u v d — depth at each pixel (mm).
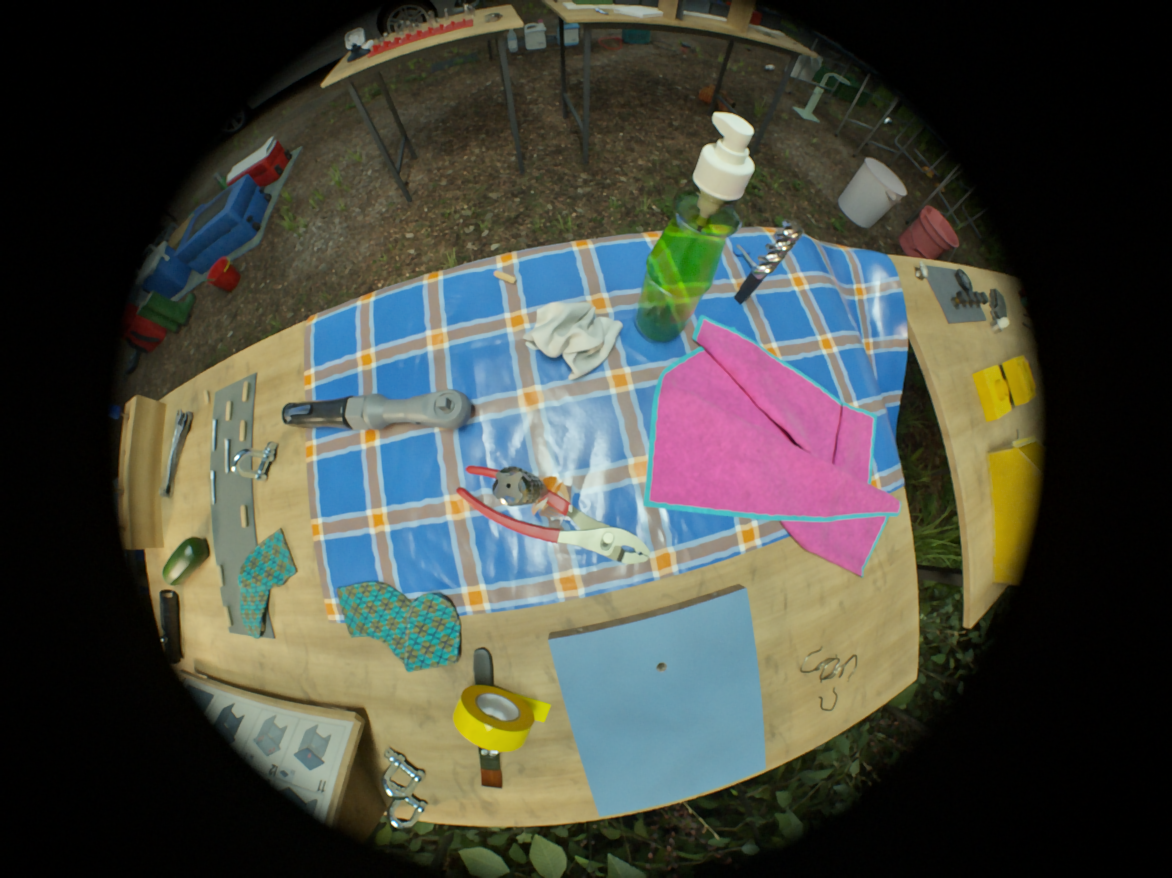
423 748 250
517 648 280
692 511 304
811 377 335
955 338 355
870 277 393
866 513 296
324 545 298
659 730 243
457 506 309
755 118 1566
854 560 286
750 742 234
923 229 1117
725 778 224
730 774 225
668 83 1650
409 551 299
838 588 285
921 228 1128
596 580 294
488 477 315
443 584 292
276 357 349
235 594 277
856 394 327
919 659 636
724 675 255
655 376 335
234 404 333
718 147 136
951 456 321
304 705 235
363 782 218
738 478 307
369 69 649
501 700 250
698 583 292
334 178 1355
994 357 351
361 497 310
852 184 1217
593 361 331
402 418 298
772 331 347
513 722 216
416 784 218
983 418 325
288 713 229
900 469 308
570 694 254
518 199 1331
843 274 402
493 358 340
